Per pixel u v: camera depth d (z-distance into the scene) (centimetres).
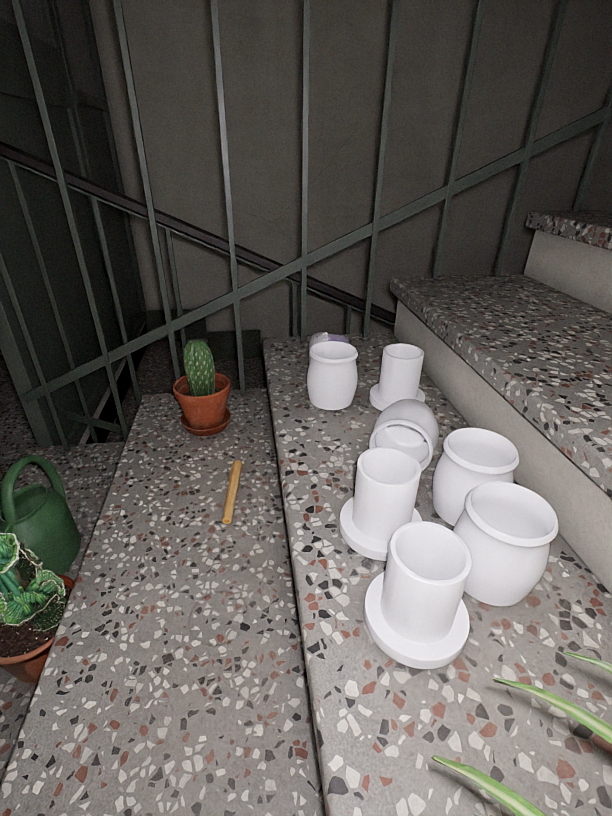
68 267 140.7
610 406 51.3
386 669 38.9
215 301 96.9
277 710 48.5
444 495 52.0
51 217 130.4
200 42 184.5
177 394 88.9
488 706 36.4
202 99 194.9
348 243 94.0
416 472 46.8
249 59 189.6
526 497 44.9
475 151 220.4
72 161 150.0
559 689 37.5
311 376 75.1
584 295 86.4
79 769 43.8
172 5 177.4
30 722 47.4
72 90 149.5
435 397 81.1
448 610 37.1
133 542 68.9
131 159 203.3
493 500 46.9
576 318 77.7
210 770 43.8
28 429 145.5
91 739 46.1
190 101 194.7
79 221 153.0
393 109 206.3
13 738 58.0
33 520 73.6
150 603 59.8
